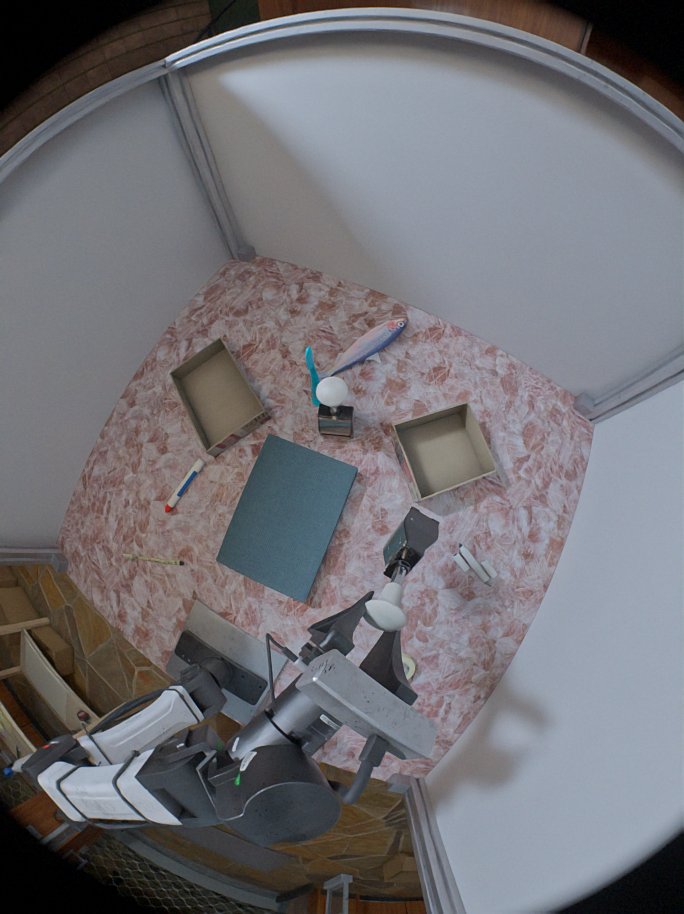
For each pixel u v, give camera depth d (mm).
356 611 243
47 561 443
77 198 211
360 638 476
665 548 253
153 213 382
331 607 490
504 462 548
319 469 515
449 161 272
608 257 267
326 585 499
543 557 505
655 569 256
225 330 617
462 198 325
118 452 552
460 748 388
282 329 614
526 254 360
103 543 505
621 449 442
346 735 425
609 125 88
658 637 193
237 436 539
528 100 123
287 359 596
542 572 498
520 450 554
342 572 504
